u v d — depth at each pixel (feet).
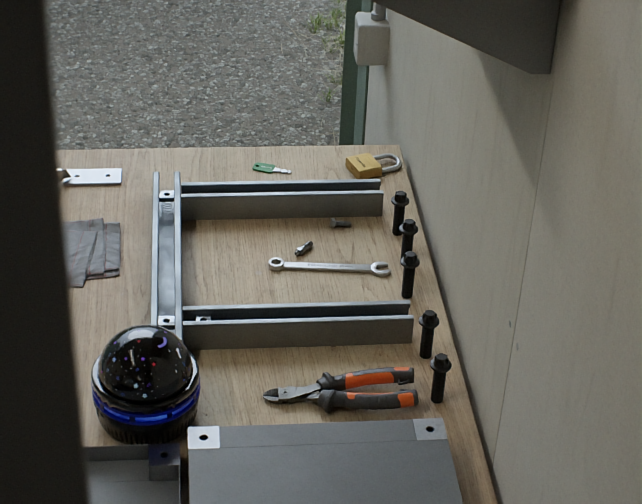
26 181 0.318
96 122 12.331
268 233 6.338
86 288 5.916
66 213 6.400
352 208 6.458
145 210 6.452
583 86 3.882
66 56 13.400
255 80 13.143
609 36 3.626
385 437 4.975
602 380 3.759
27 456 0.370
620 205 3.571
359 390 5.436
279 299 5.917
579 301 3.973
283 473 4.794
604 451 3.749
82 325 5.699
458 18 4.081
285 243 6.276
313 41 13.913
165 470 4.928
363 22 7.563
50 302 0.340
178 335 5.462
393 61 7.462
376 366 5.567
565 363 4.136
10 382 0.354
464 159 5.600
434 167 6.291
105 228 6.268
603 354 3.747
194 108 12.627
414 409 5.355
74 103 12.609
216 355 5.578
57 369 0.353
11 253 0.330
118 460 5.029
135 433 5.017
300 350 5.631
